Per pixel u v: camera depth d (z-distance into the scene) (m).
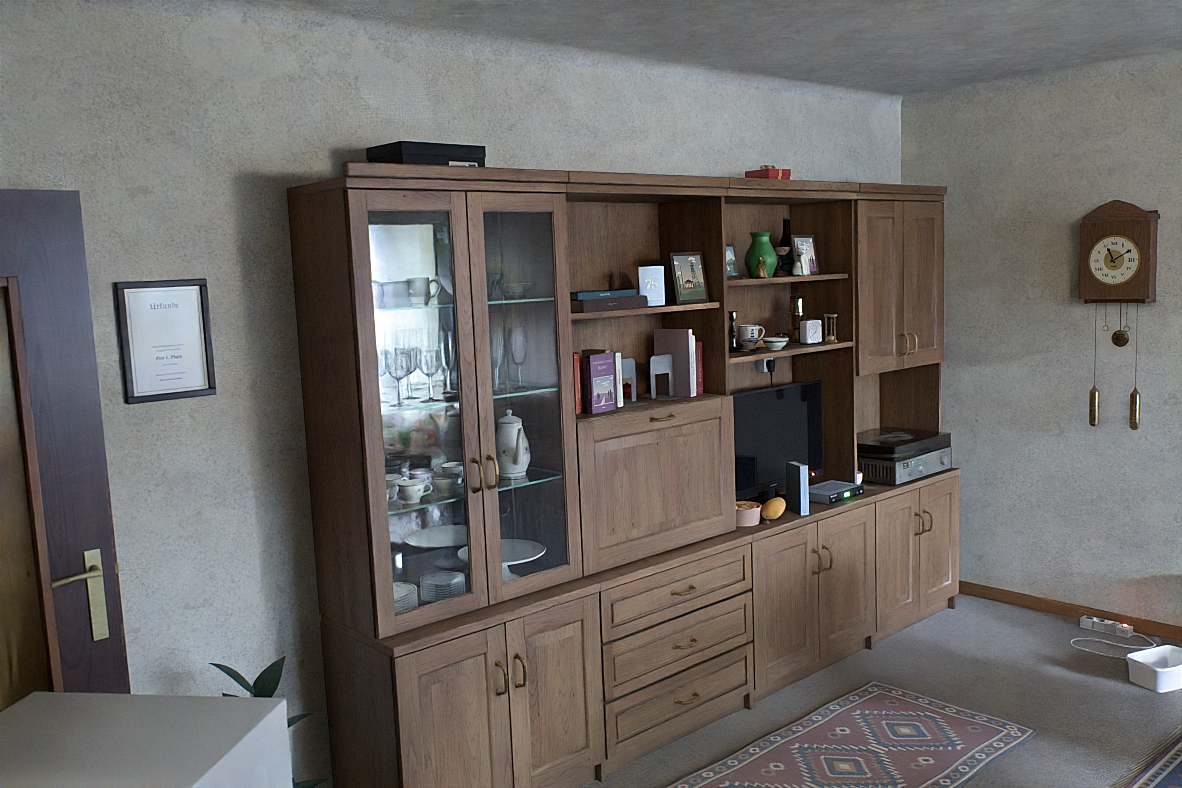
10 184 2.615
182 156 2.899
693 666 3.820
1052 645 4.607
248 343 3.064
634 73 4.042
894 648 4.654
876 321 4.610
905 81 4.814
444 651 3.049
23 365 2.518
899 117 5.313
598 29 3.504
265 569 3.146
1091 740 3.703
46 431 2.567
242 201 3.023
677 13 3.326
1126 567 4.728
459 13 3.208
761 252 4.271
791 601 4.186
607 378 3.671
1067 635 4.718
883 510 4.601
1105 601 4.818
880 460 4.719
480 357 3.165
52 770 1.929
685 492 3.833
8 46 2.591
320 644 3.288
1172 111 4.368
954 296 5.211
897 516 4.692
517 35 3.543
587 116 3.894
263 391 3.105
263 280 3.082
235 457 3.060
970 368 5.191
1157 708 3.935
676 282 3.898
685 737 3.867
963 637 4.750
